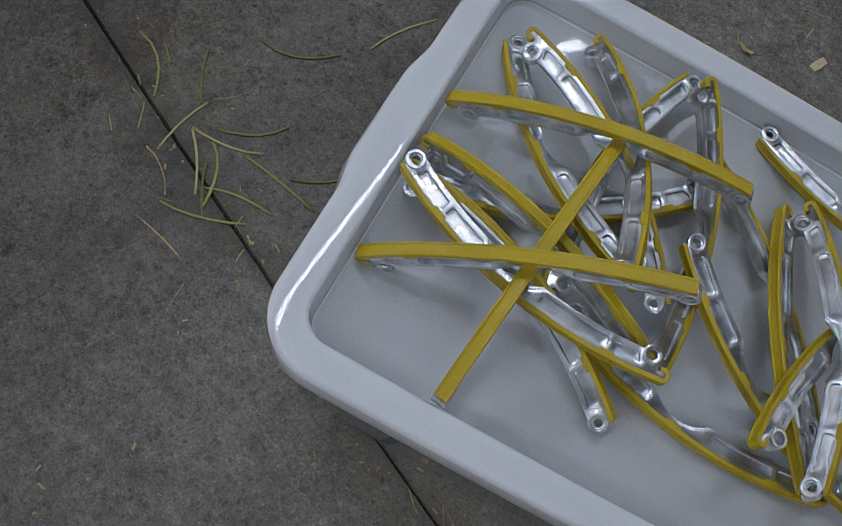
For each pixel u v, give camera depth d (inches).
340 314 22.51
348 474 29.32
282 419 29.60
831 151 25.55
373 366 22.19
